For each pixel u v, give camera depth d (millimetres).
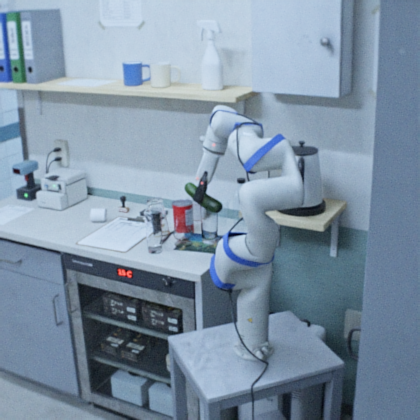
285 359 1915
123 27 2603
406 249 1356
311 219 2205
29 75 2646
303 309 2619
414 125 1265
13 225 2631
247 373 1852
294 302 2630
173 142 2665
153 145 2718
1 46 2672
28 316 2702
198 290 2206
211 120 1972
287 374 1841
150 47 2572
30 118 3012
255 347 1907
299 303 2620
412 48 1218
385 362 1467
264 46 2177
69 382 2713
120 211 2751
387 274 1396
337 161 2346
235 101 2223
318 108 2316
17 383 2952
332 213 2255
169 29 2504
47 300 2606
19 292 2679
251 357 1913
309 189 2214
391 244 1370
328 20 2042
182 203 2466
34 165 2912
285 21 2113
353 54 2190
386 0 1212
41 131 3004
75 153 2944
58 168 3025
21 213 2763
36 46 2608
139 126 2722
